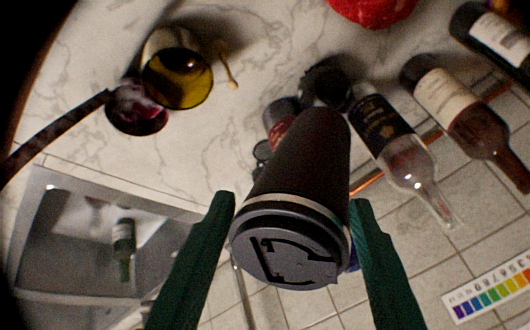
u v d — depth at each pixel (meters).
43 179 0.387
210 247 0.120
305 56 0.386
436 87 0.401
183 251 0.116
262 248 0.166
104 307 1.099
